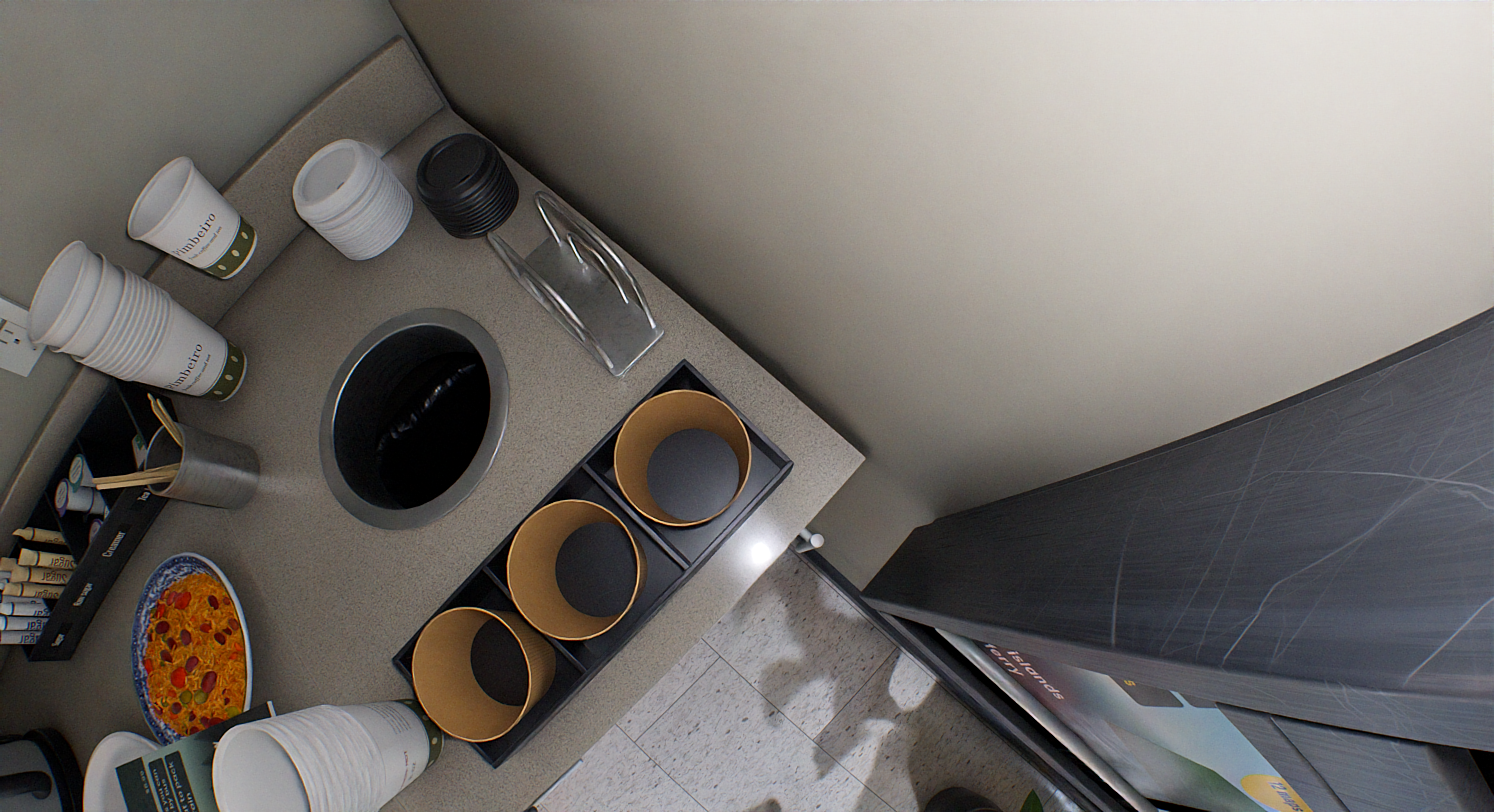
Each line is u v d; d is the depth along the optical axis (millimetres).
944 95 123
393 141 485
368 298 435
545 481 381
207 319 424
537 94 322
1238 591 71
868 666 1167
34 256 242
